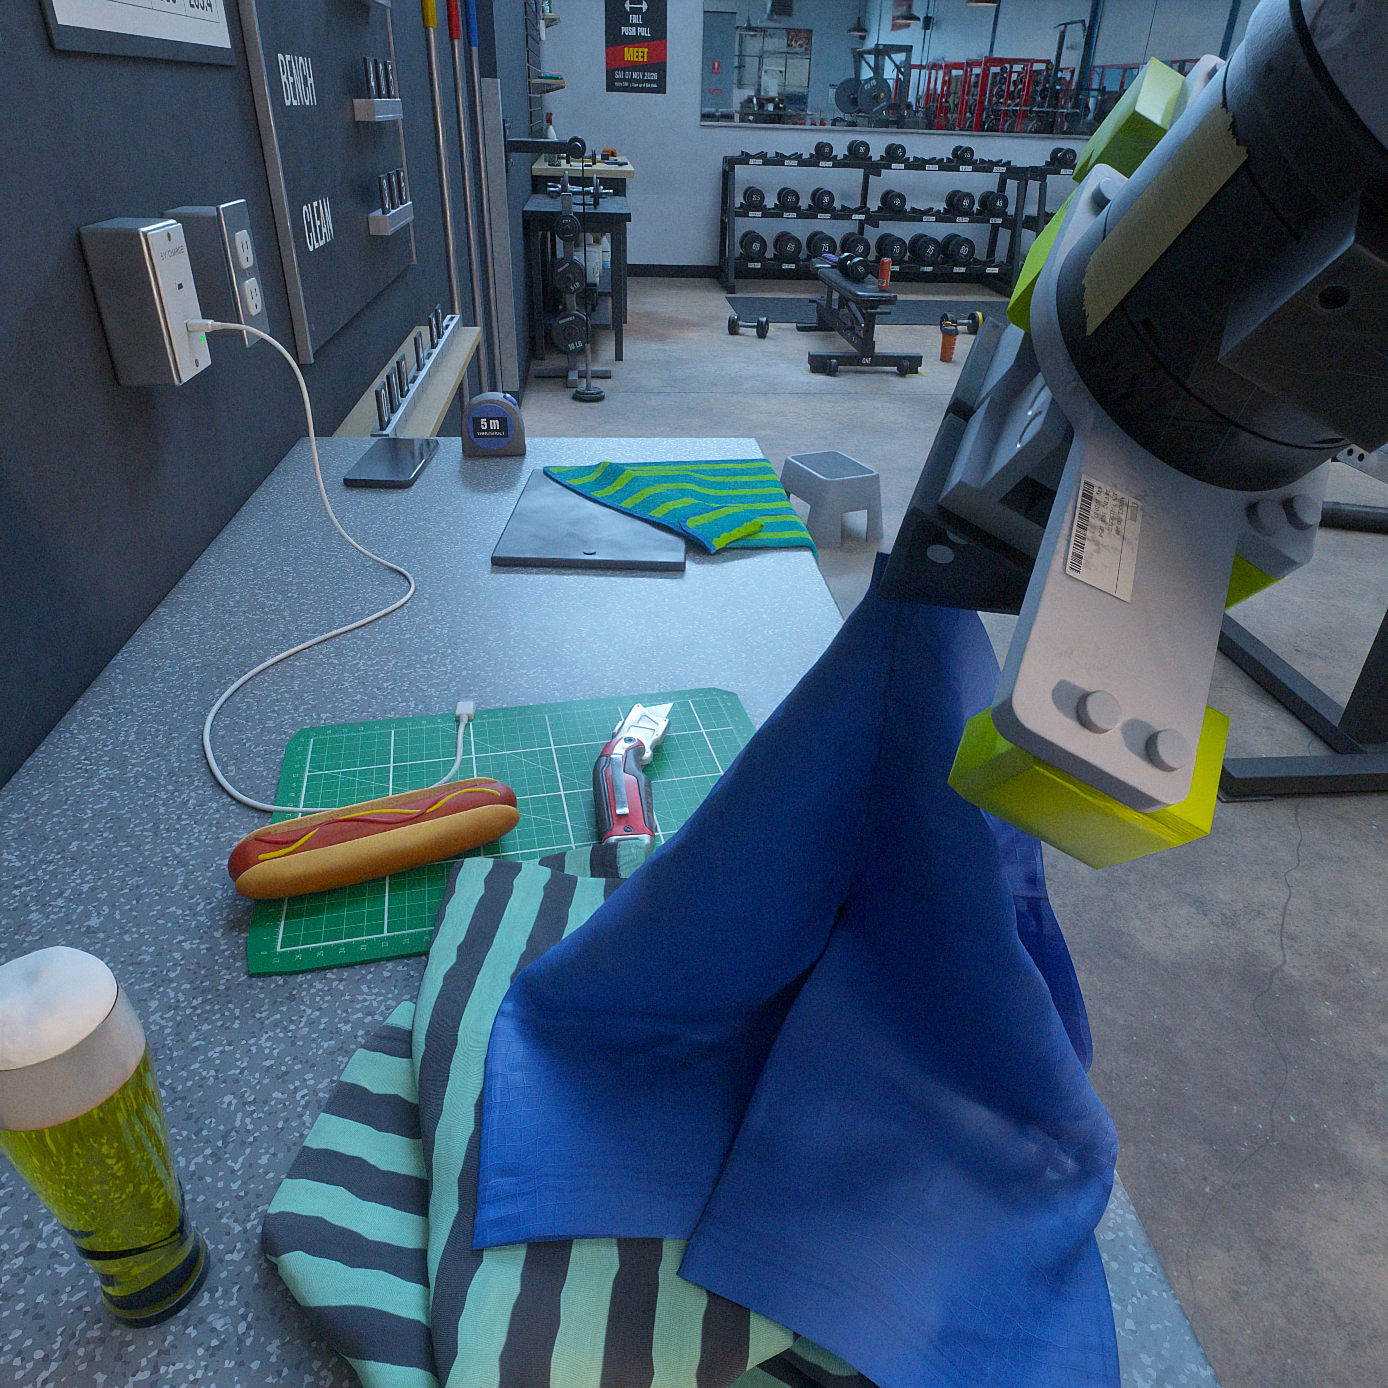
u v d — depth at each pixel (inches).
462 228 108.53
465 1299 12.36
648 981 14.20
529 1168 13.68
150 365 29.07
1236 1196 53.44
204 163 36.43
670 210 316.39
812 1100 14.41
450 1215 13.62
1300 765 85.55
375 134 63.42
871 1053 15.03
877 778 12.06
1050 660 5.24
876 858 13.24
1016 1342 13.00
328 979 18.51
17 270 24.43
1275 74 4.63
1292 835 80.78
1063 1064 12.91
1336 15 4.35
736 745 25.55
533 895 19.51
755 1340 12.02
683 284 315.02
